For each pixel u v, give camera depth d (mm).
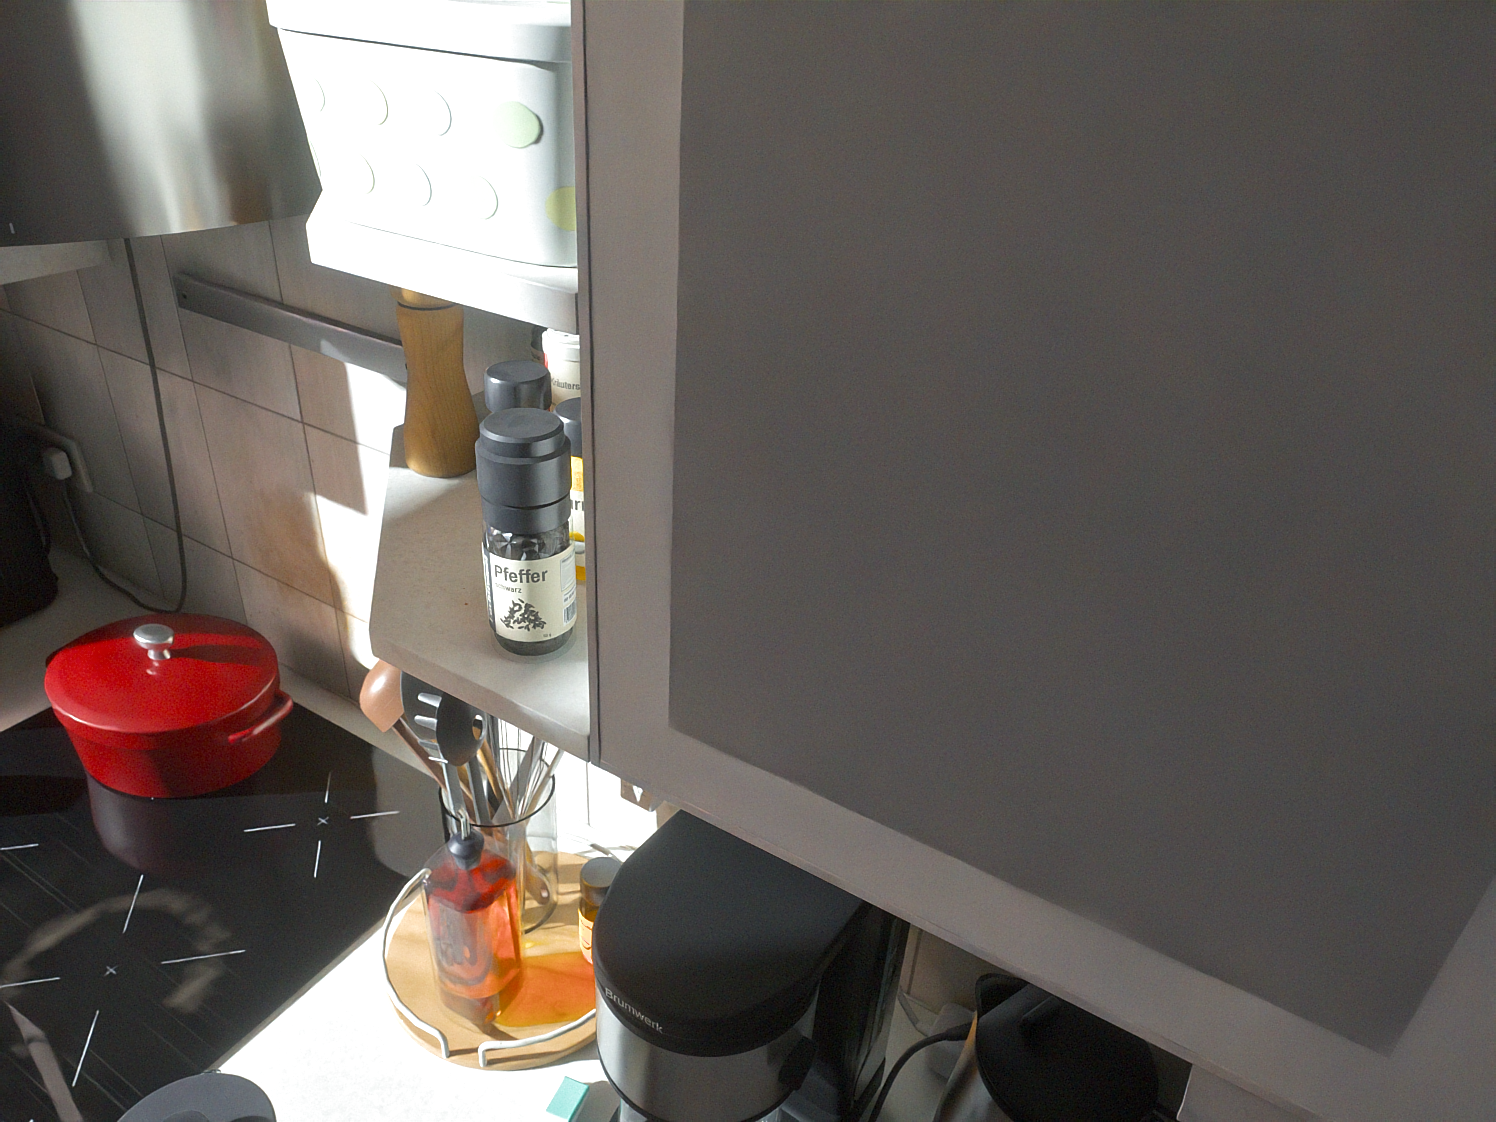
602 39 361
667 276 387
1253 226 280
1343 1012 363
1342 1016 363
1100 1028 741
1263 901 361
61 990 976
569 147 412
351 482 1167
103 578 1558
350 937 1043
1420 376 274
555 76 396
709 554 433
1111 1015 418
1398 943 341
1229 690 337
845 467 380
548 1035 924
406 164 449
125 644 1228
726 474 411
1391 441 283
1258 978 375
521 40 388
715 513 422
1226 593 324
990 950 440
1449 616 294
